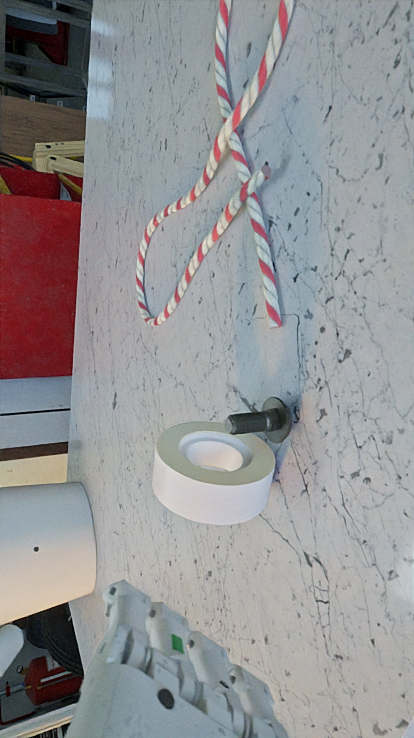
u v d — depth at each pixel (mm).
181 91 455
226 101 370
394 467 245
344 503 280
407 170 231
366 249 256
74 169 2009
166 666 152
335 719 295
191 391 464
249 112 352
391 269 242
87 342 851
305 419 308
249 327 364
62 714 889
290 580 331
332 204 278
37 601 821
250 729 154
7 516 816
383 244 245
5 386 1486
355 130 259
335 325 280
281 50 315
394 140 237
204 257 427
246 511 307
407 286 233
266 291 327
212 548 438
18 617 831
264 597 362
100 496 814
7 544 790
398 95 234
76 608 1055
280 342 329
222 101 370
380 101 243
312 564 309
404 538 242
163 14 485
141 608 184
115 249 672
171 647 171
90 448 866
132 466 645
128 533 675
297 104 302
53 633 2292
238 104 338
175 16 459
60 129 3076
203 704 148
